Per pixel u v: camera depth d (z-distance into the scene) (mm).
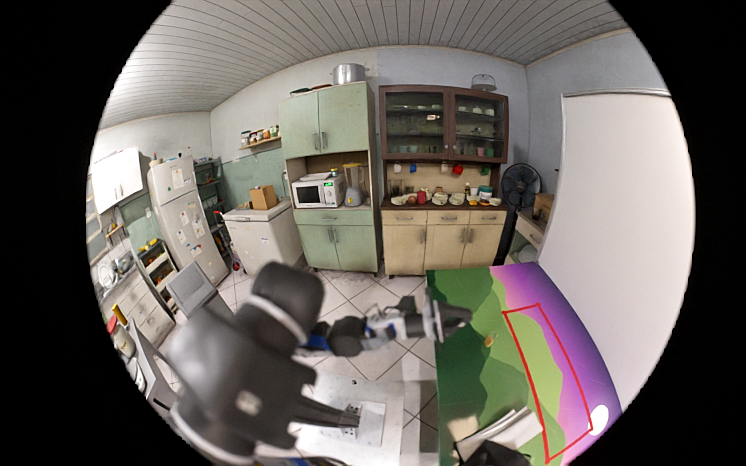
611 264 292
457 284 816
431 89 1169
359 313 1428
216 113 1506
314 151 1349
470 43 1032
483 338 512
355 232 1625
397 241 1600
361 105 1184
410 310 370
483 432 167
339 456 179
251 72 1110
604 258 340
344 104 1184
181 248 958
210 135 1637
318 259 1801
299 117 1232
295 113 1217
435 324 310
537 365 322
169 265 950
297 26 683
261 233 1393
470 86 1351
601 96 226
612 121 220
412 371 906
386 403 446
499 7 419
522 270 829
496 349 451
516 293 685
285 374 111
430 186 1792
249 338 93
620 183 254
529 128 1425
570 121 487
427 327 304
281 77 1381
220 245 1914
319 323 334
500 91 1318
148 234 649
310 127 1267
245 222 1364
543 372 283
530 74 1093
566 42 386
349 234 1639
